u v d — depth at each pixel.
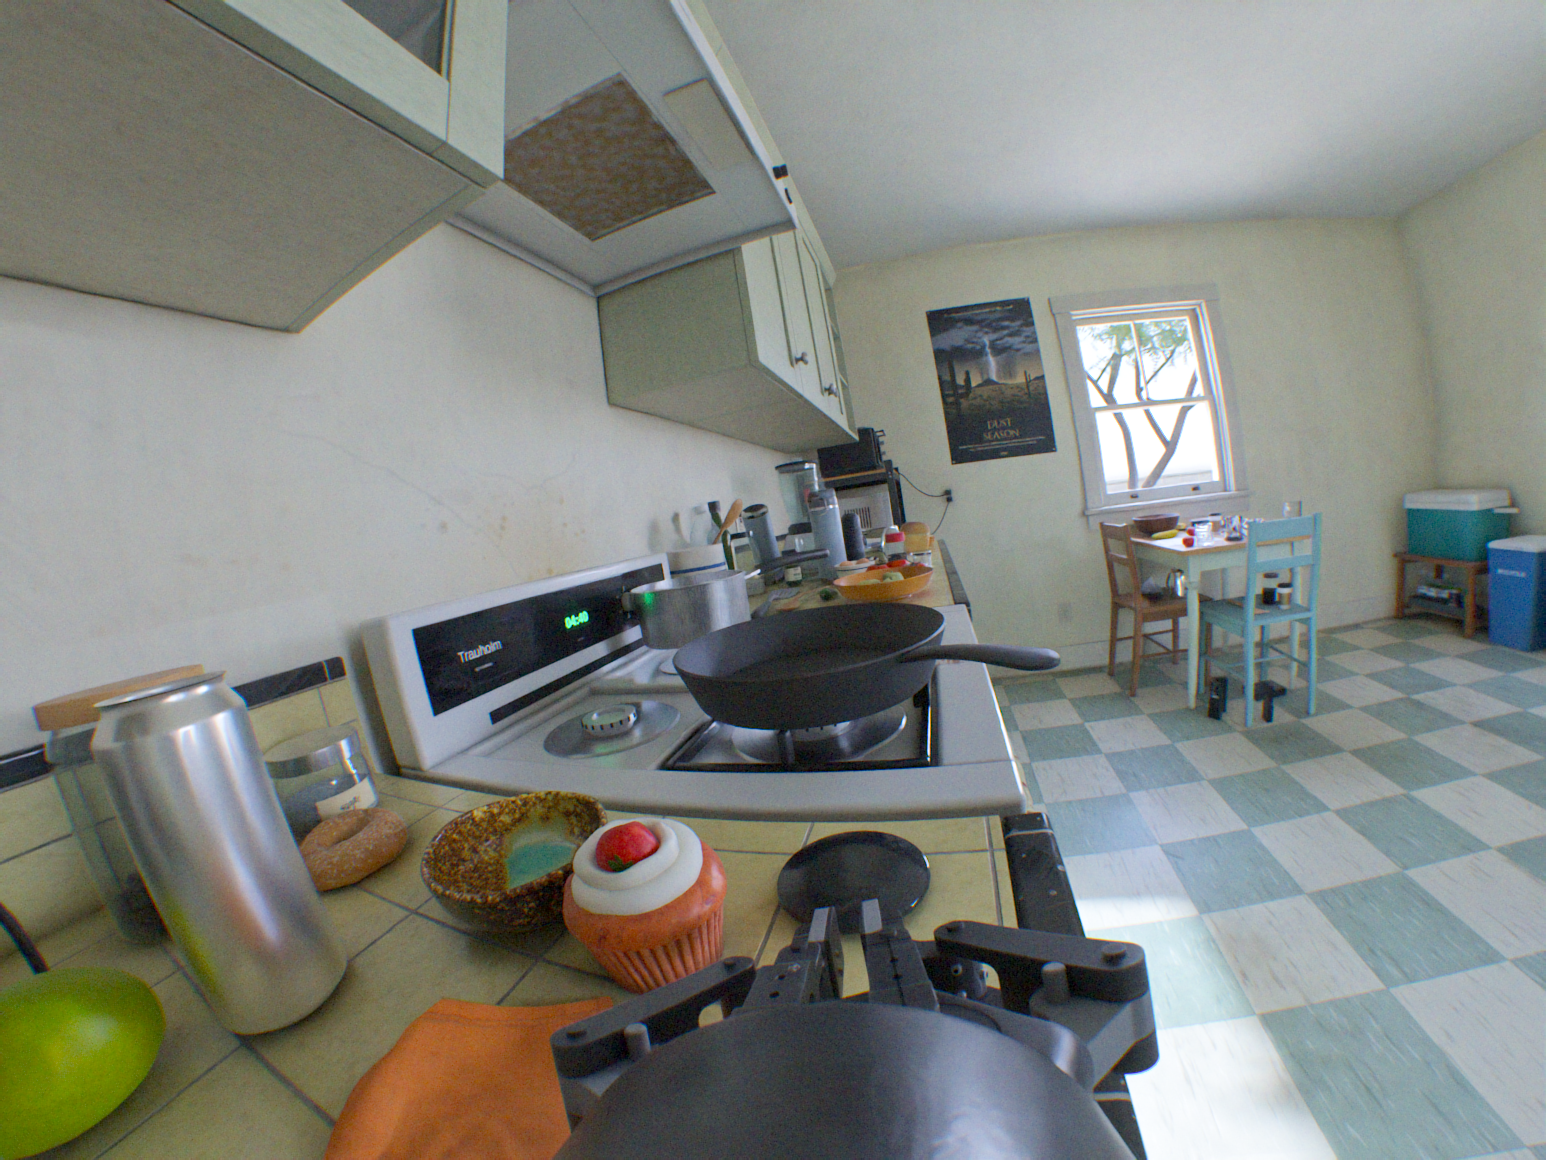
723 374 0.954
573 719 0.592
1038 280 2.501
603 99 0.472
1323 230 1.948
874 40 1.112
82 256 0.180
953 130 1.558
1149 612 2.141
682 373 0.952
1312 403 2.150
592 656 0.731
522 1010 0.161
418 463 0.559
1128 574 2.603
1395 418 1.989
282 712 0.354
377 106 0.197
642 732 0.529
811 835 0.291
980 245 2.544
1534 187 1.041
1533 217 1.086
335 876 0.238
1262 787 1.275
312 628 0.407
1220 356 2.265
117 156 0.141
